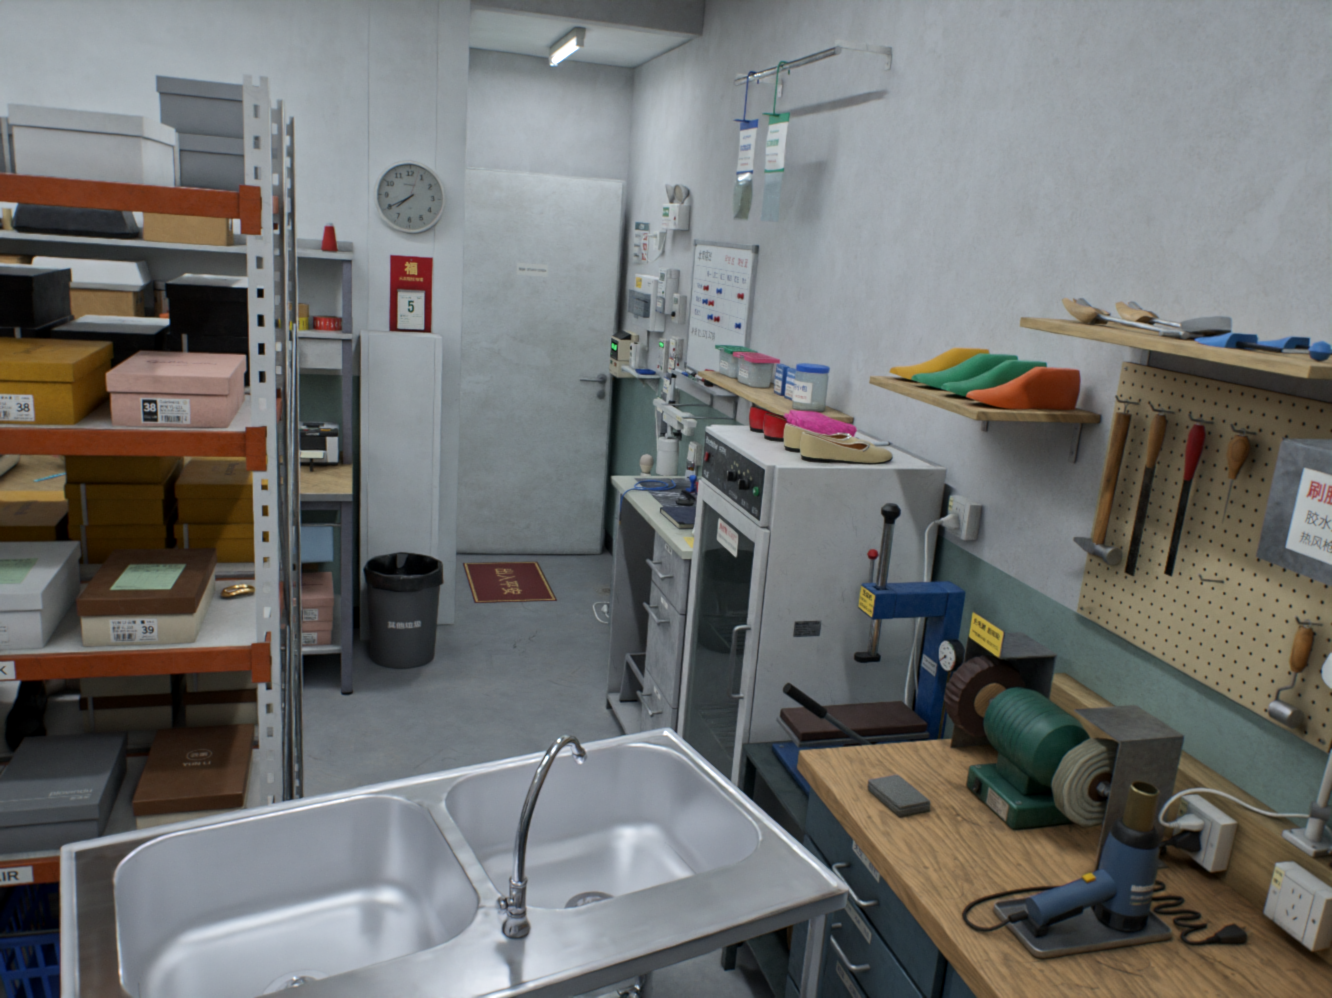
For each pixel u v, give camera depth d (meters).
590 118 5.421
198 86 2.167
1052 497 2.175
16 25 3.689
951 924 1.513
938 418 2.600
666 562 3.171
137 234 3.921
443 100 4.148
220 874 1.740
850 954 1.835
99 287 3.757
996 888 1.608
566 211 5.349
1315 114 1.580
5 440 1.779
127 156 1.754
